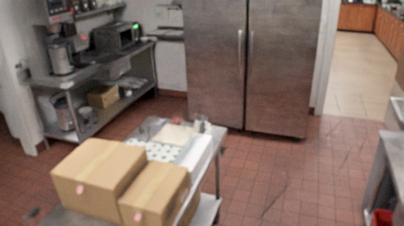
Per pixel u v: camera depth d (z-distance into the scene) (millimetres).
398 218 1345
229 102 3286
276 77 2971
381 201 2075
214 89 3276
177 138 1861
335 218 2312
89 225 1242
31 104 3075
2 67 2695
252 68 3015
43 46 2805
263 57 2923
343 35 7985
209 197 2246
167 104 4309
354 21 8093
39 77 2915
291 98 3016
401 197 1325
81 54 3697
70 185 1224
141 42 4134
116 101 3853
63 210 1319
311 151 3166
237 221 2337
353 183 2675
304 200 2515
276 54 2865
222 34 2960
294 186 2682
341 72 5343
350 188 2617
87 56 3602
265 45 2862
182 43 4095
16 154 3217
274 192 2623
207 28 2984
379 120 3715
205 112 3455
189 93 3412
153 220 1130
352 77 5107
